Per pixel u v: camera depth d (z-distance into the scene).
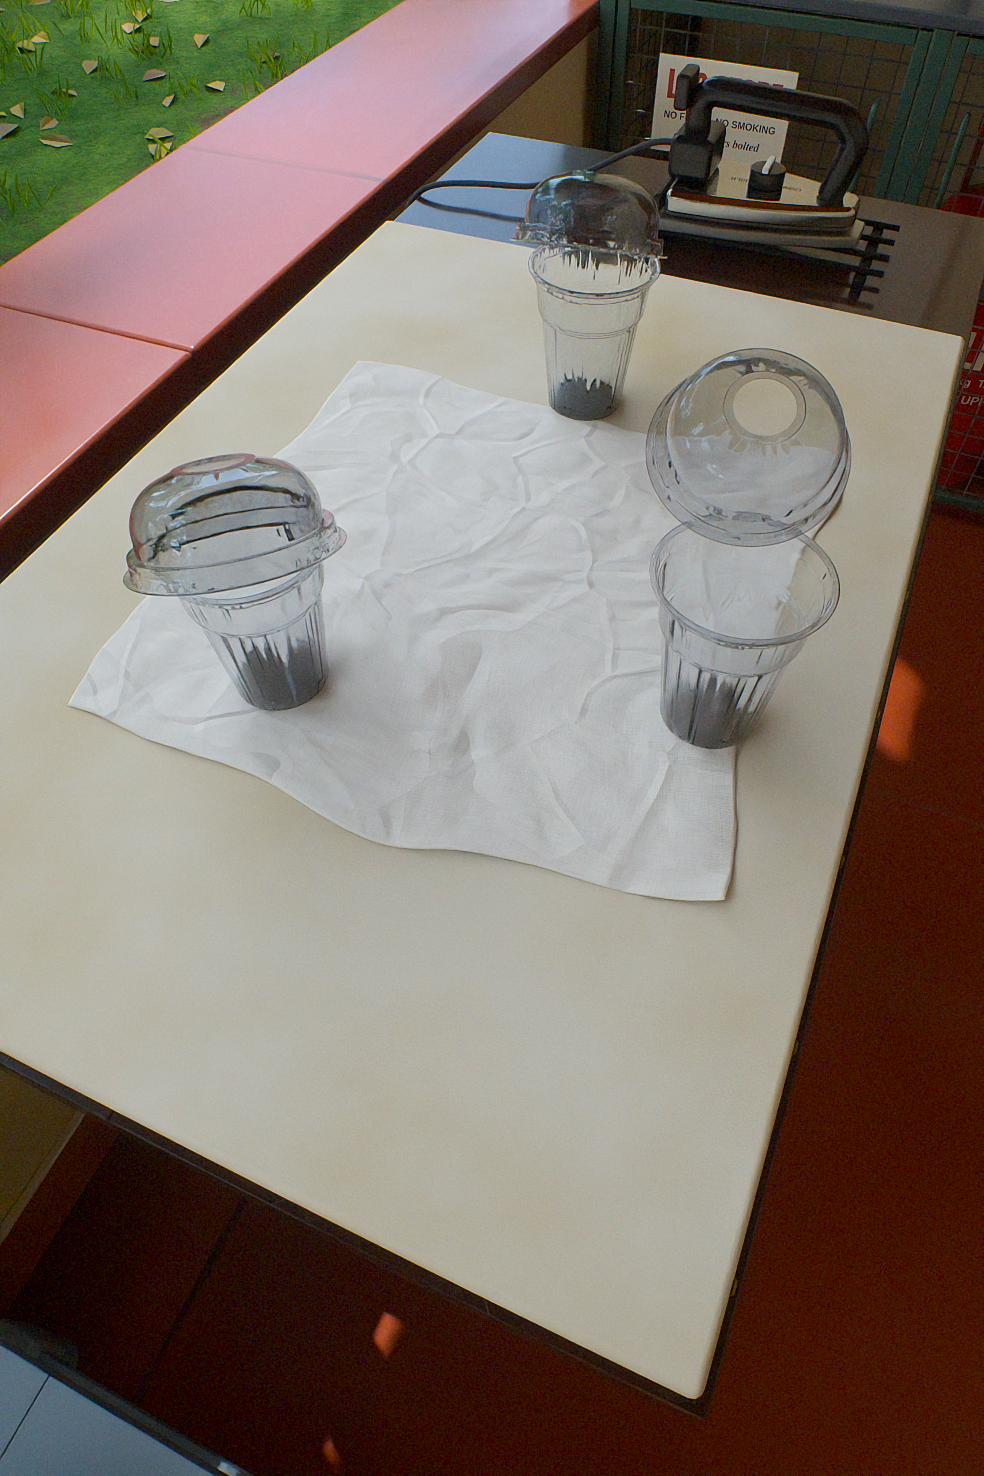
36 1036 0.447
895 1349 1.030
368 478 0.693
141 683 0.577
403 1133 0.419
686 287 0.855
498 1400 1.008
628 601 0.614
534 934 0.476
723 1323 0.383
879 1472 0.964
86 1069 0.437
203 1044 0.444
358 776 0.534
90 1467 0.566
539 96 1.377
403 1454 0.980
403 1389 1.015
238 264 0.932
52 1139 1.060
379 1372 1.025
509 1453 0.980
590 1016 0.450
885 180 1.448
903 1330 1.041
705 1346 0.368
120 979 0.464
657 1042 0.442
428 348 0.798
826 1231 1.103
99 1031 0.448
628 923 0.479
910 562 0.636
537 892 0.490
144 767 0.540
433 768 0.536
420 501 0.677
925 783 1.482
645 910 0.483
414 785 0.528
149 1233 1.111
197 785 0.532
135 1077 0.435
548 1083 0.431
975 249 0.920
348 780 0.532
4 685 0.579
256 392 0.763
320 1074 0.435
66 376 0.817
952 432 1.783
